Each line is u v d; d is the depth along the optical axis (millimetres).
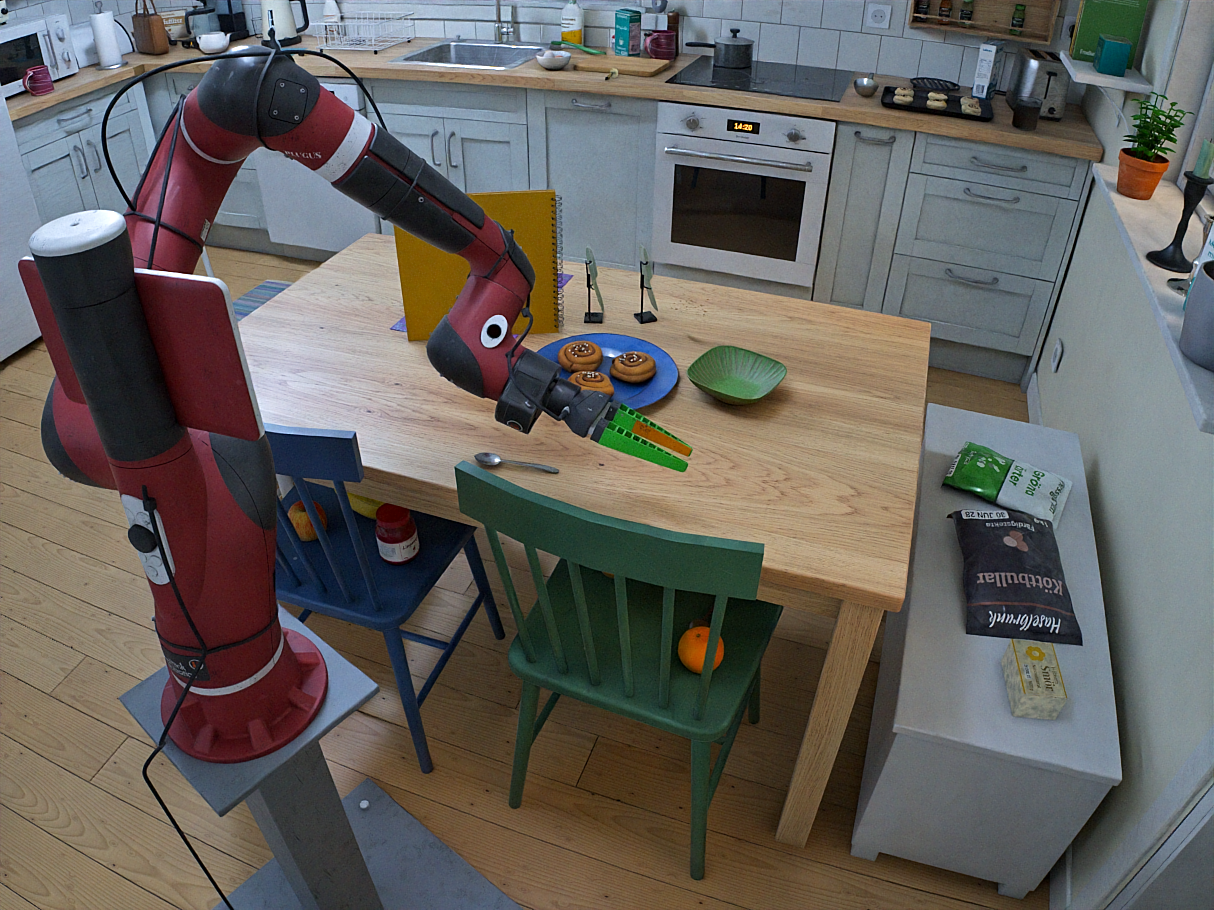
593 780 1732
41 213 3147
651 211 3062
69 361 780
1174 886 1104
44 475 2539
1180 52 1765
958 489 1788
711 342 1701
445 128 3153
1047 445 1919
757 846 1610
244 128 904
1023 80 2557
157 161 976
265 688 948
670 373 1566
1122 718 1415
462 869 1557
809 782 1472
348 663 1061
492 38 3477
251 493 856
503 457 1393
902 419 1486
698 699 1278
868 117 2571
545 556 2274
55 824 1594
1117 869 1227
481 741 1807
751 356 1574
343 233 3569
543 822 1654
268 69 877
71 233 637
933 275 2823
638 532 1036
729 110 2713
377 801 1670
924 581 1568
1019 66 2596
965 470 1772
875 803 1459
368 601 1523
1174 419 1485
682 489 1328
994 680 1377
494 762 1765
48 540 2298
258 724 953
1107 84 1959
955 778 1351
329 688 1029
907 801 1426
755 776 1738
